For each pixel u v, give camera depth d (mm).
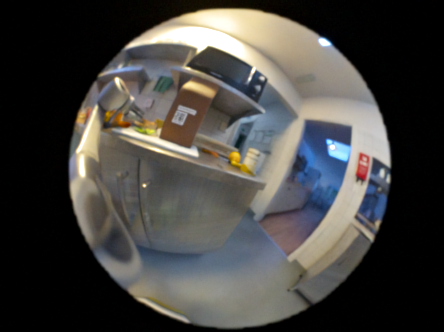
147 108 507
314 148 2991
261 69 709
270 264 640
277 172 1455
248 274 499
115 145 124
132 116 187
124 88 64
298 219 2049
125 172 167
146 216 193
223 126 815
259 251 843
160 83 421
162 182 243
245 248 858
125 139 141
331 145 1353
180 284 235
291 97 1016
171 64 388
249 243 955
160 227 288
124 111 132
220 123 832
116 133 134
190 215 323
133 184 199
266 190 1552
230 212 394
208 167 264
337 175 3554
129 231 219
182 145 311
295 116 1257
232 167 398
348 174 450
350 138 918
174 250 372
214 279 390
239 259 681
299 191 2151
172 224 306
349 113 351
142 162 198
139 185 211
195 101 270
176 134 289
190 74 285
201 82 276
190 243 388
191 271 401
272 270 547
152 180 227
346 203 401
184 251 404
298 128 1207
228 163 458
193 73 284
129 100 117
